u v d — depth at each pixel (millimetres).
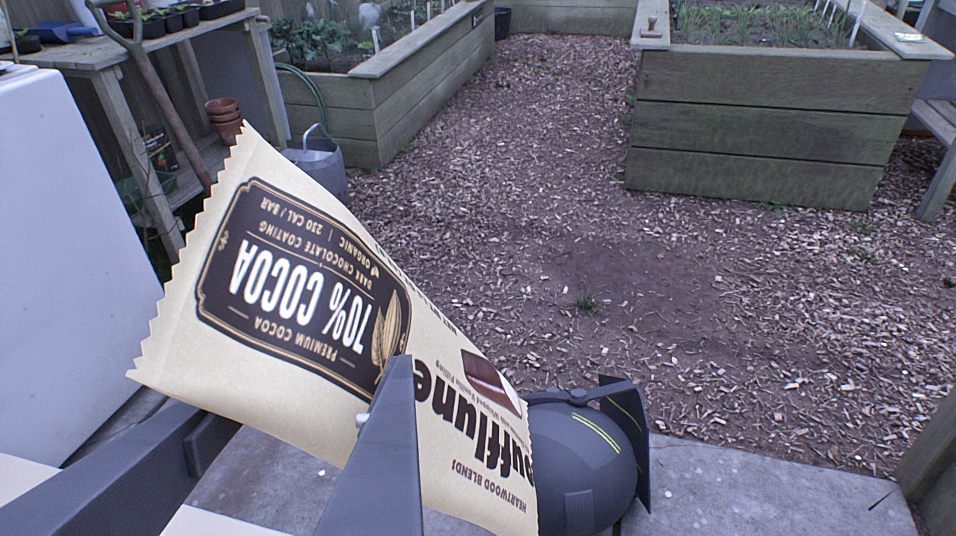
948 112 2320
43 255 1171
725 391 1444
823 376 1488
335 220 127
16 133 1087
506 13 4549
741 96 2049
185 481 93
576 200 2345
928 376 1480
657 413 1407
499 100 3411
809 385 1466
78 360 1282
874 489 1207
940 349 1552
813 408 1404
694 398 1443
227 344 98
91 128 2003
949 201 2215
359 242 131
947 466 1106
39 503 72
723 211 2228
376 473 75
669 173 2297
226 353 97
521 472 177
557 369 1543
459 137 2947
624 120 3062
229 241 107
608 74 3801
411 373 111
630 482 1019
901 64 1853
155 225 1775
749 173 2204
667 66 2062
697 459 1284
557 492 970
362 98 2444
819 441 1313
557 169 2572
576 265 1946
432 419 139
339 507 68
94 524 72
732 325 1672
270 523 1188
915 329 1633
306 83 2445
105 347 1348
